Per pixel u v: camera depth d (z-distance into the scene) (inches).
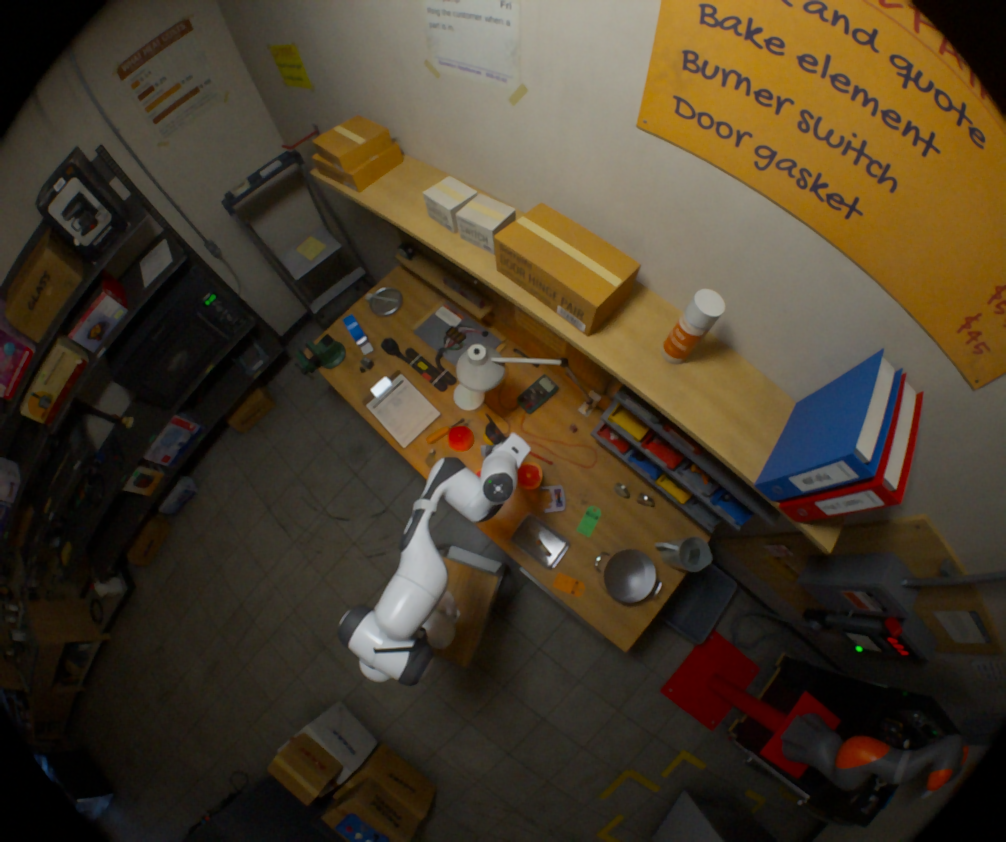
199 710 73.38
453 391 63.91
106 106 28.56
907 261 14.51
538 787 69.07
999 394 12.60
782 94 13.47
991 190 6.58
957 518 20.73
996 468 14.84
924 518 24.11
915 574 28.81
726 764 67.35
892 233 14.27
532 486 56.03
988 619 18.77
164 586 85.55
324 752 58.59
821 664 73.68
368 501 93.50
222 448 99.39
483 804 67.64
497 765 71.48
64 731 55.79
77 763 44.07
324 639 82.22
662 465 45.18
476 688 78.27
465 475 33.80
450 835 64.13
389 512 92.49
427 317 68.20
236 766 68.11
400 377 64.91
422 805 59.65
